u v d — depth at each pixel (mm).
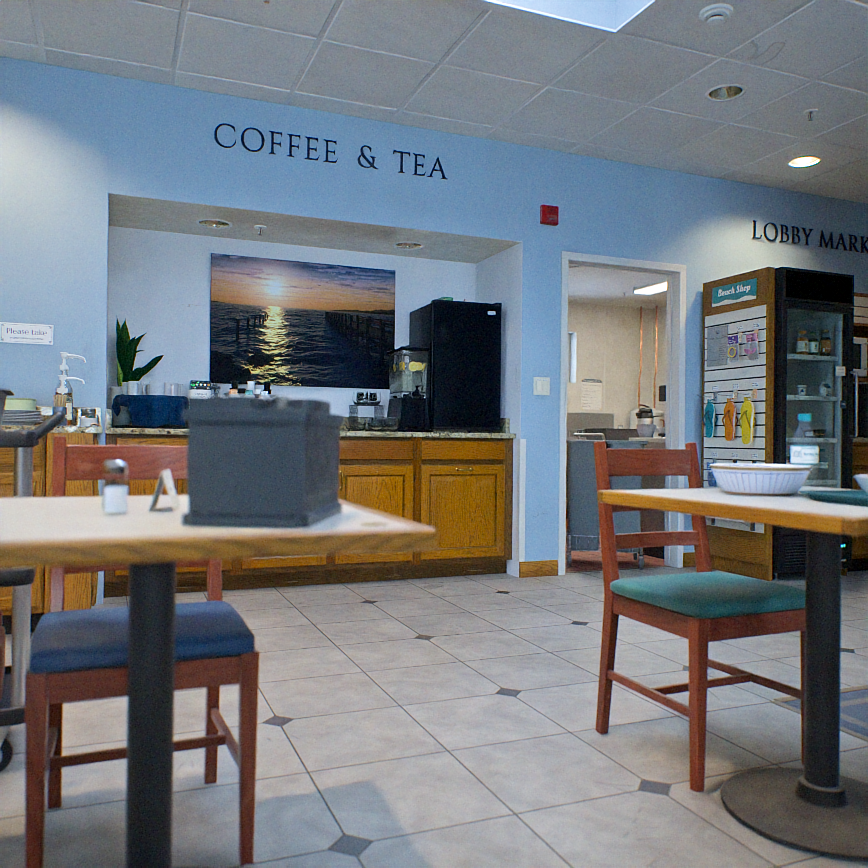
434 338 5005
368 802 1912
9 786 1976
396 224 4715
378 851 1686
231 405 1155
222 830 1768
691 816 1859
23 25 3621
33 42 3777
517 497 5052
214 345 4960
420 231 4812
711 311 5464
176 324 4911
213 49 3827
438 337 5009
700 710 1971
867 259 6193
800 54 3807
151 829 1333
